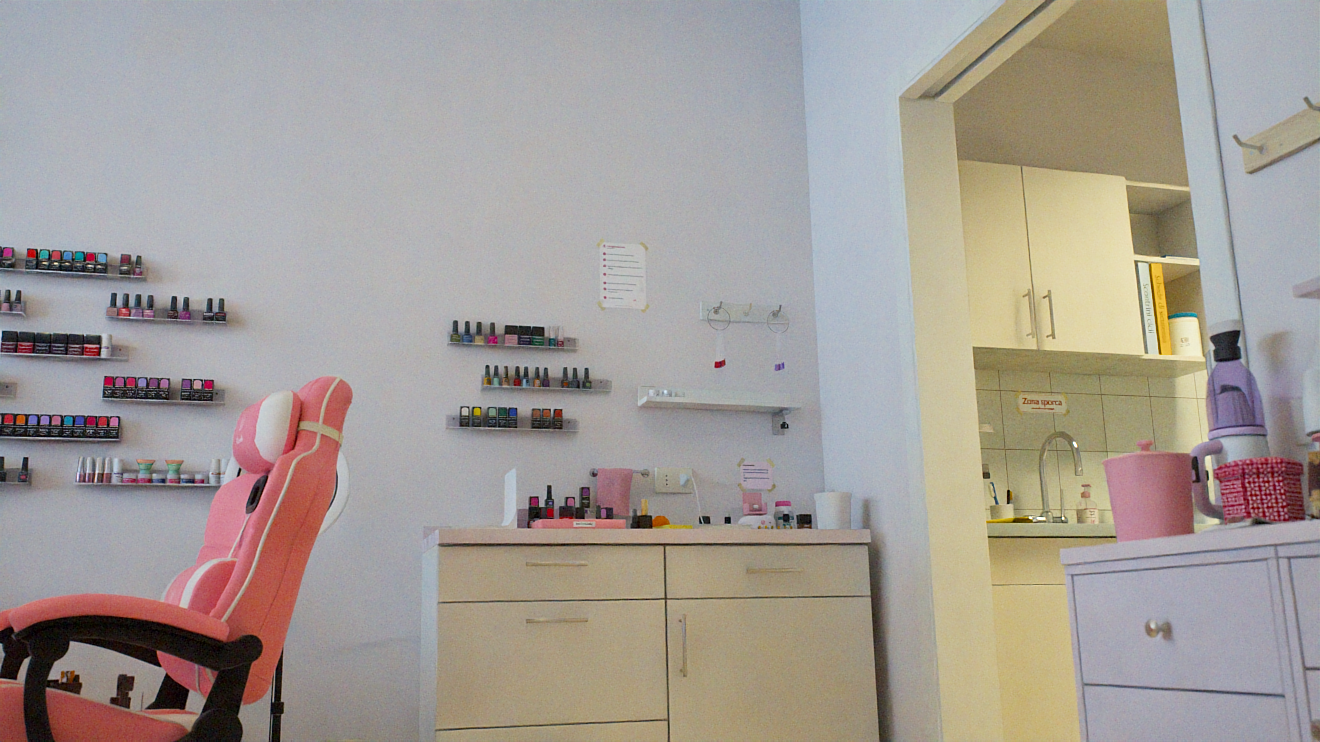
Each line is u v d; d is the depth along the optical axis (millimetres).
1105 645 1845
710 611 3208
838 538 3344
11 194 3289
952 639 3104
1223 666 1610
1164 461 1840
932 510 3167
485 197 3682
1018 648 3242
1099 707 1852
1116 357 3917
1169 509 1829
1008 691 3206
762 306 3857
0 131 3316
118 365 3274
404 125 3657
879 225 3512
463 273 3610
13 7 3397
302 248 3487
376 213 3573
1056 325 3826
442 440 3484
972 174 3858
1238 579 1591
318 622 3280
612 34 3929
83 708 2081
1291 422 2020
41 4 3422
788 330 3883
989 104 4308
